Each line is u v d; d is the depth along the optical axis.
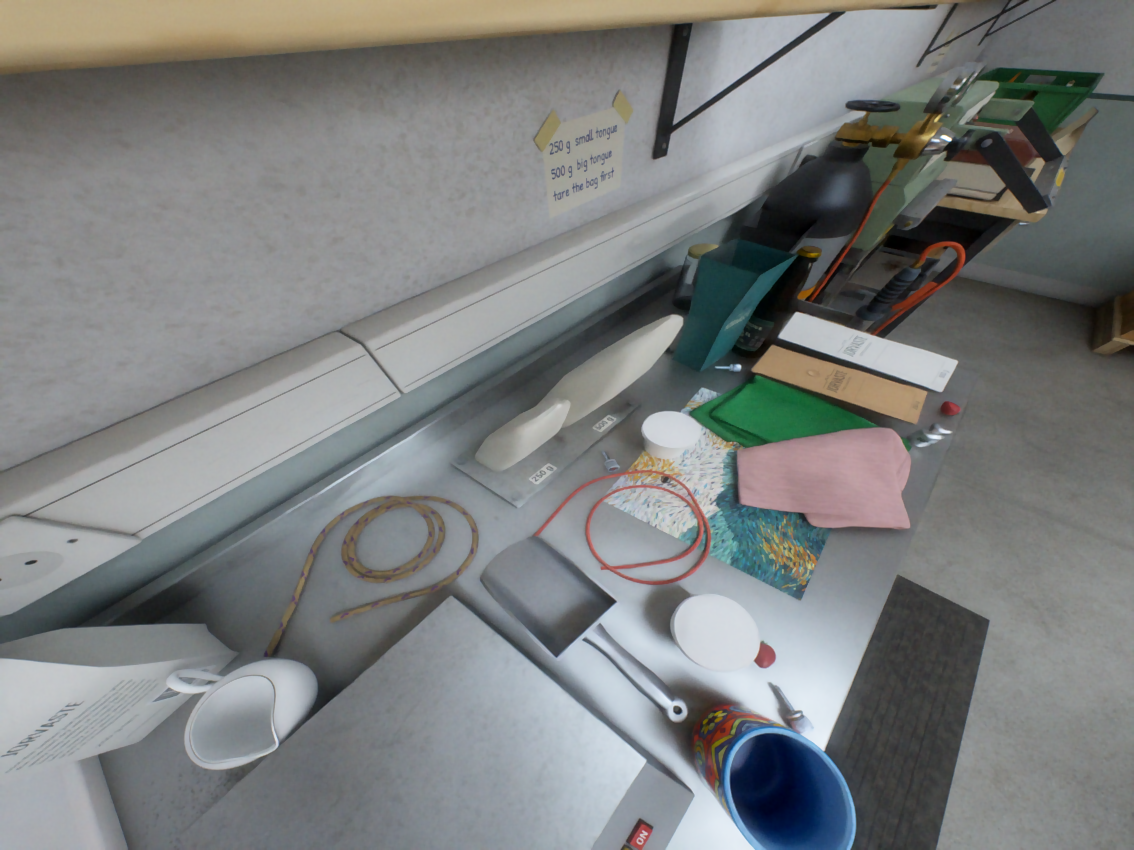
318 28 0.059
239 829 0.259
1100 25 1.584
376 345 0.358
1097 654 1.072
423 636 0.337
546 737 0.291
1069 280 2.215
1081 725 0.969
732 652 0.332
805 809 0.274
